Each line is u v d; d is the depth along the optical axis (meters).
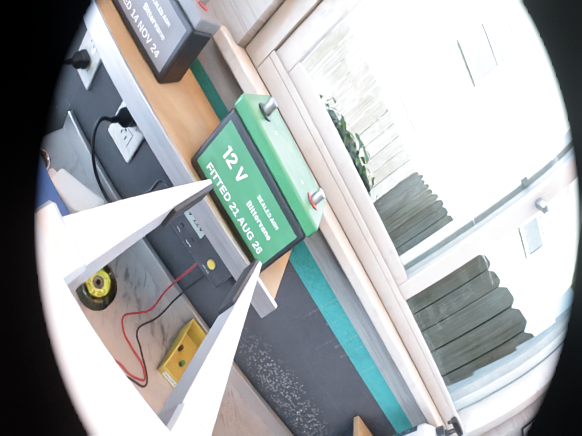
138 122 0.267
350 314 0.490
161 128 0.265
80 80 0.429
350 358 0.528
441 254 0.470
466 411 0.634
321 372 0.556
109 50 0.244
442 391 0.556
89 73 0.415
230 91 0.392
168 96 0.313
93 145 0.365
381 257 0.473
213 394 0.081
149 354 0.464
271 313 0.525
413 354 0.534
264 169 0.284
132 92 0.256
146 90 0.280
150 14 0.273
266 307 0.319
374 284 0.494
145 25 0.279
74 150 0.467
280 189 0.287
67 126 0.451
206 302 0.549
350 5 0.358
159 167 0.460
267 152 0.276
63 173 0.401
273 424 0.630
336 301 0.486
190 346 0.549
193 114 0.348
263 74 0.404
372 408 0.569
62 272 0.053
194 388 0.076
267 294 0.313
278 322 0.530
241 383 0.595
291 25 0.373
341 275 0.465
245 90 0.367
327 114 0.425
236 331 0.103
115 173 0.484
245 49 0.401
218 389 0.083
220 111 0.406
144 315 0.488
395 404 0.552
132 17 0.277
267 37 0.384
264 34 0.383
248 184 0.293
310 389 0.581
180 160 0.273
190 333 0.551
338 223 0.458
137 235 0.087
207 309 0.556
